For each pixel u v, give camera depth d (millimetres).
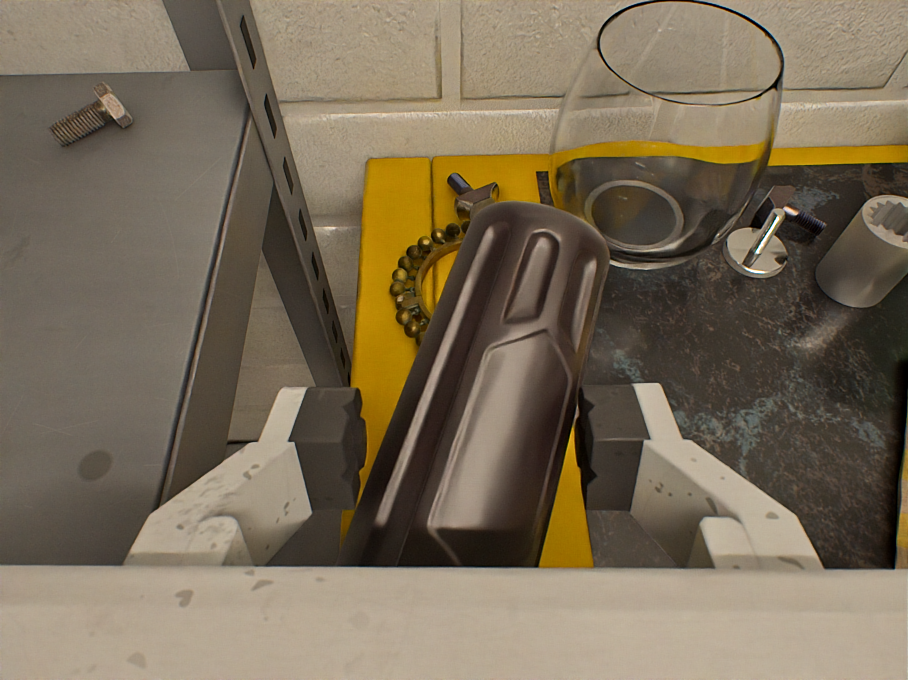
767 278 302
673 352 279
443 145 353
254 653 65
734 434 257
